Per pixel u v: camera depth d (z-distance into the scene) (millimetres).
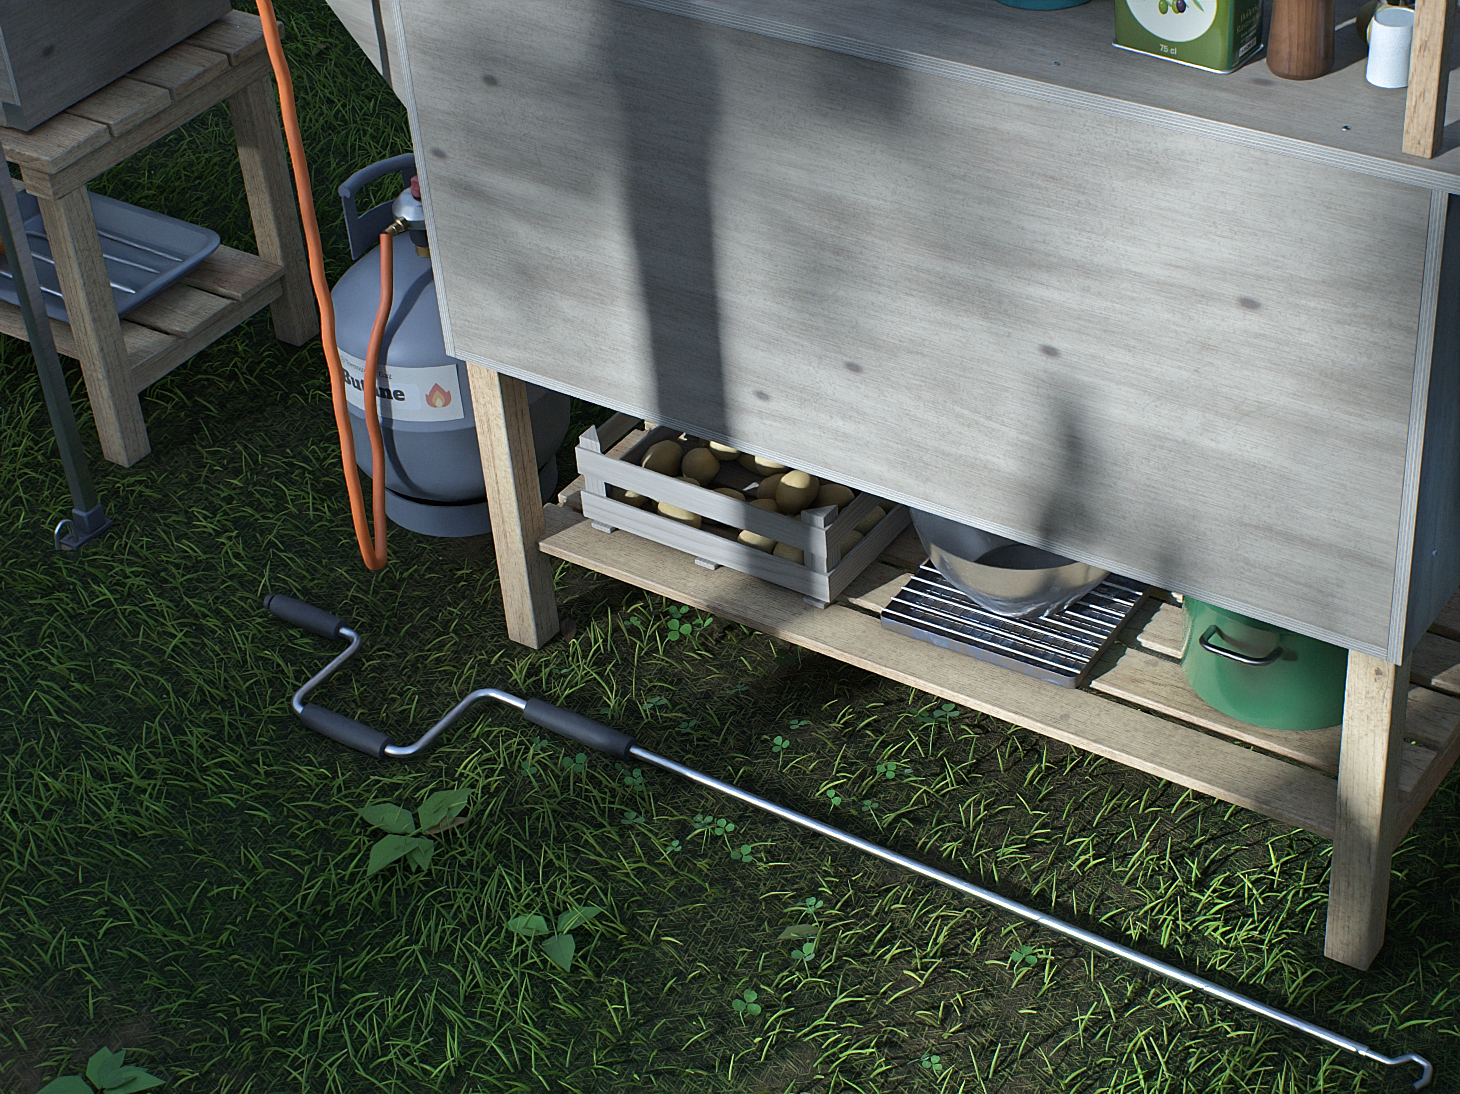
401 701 2736
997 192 2087
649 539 2708
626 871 2501
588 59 2266
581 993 2384
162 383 3262
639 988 2384
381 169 2878
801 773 2601
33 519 3035
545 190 2384
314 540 2975
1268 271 1980
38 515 3056
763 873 2491
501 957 2428
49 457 3152
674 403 2436
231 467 3107
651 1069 2305
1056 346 2137
